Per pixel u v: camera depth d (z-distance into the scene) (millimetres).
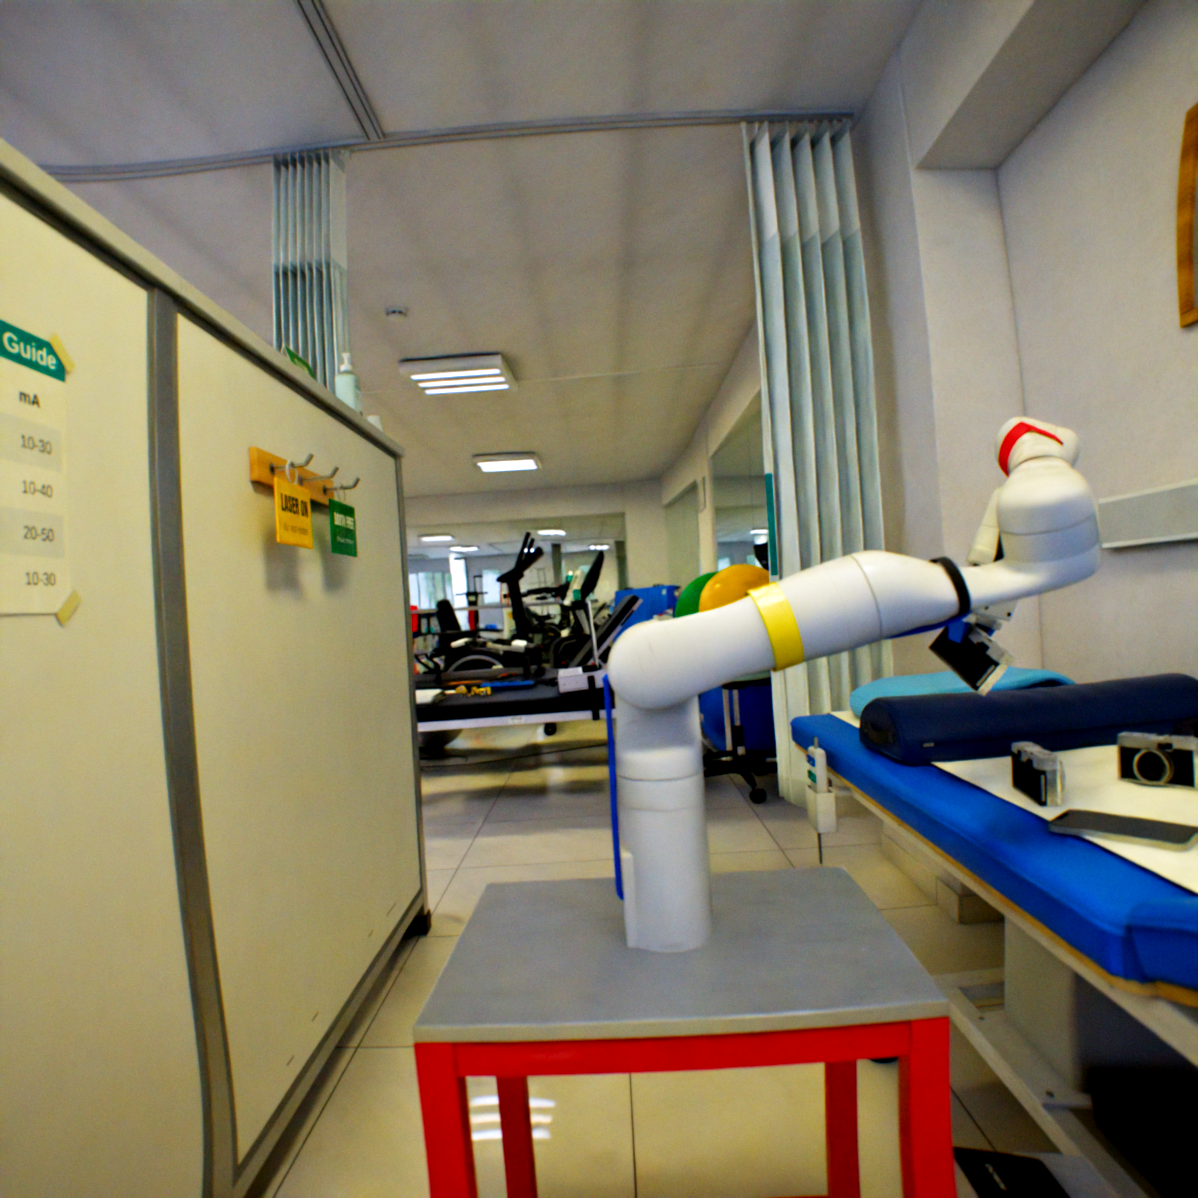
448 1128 658
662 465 8895
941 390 2118
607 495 9956
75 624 841
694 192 2946
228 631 1213
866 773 1297
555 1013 671
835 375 2447
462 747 5425
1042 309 1973
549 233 3213
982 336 2117
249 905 1211
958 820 969
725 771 3768
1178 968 566
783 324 2365
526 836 3222
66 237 846
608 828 3262
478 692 3927
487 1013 677
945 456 2117
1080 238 1773
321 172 2401
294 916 1380
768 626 754
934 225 2119
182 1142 963
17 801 729
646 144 2599
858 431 2447
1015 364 2116
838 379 2434
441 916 2427
